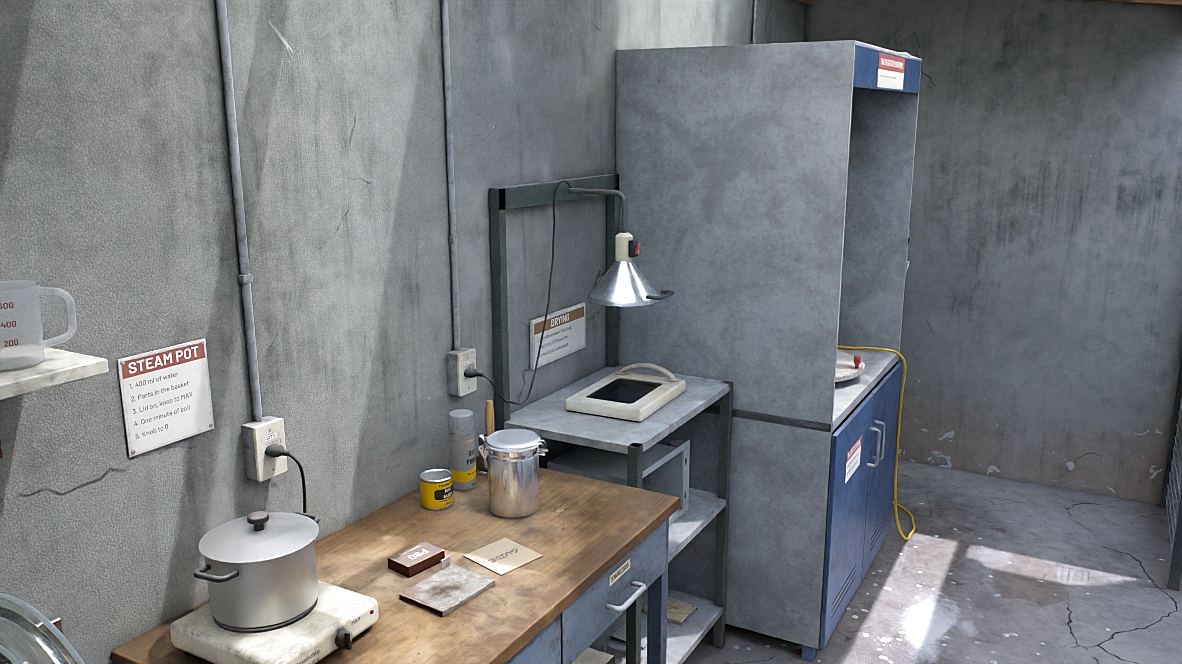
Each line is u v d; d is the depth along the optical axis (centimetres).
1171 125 406.6
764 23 421.6
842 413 302.6
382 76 209.3
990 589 360.5
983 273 456.7
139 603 169.1
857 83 273.2
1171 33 400.0
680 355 313.1
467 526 214.2
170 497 172.4
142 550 168.4
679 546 275.6
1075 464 453.5
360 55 202.6
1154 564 380.2
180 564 176.0
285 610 160.0
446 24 224.2
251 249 182.5
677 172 300.3
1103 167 422.5
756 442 305.7
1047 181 434.8
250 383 185.2
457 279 238.9
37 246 145.9
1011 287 451.7
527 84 260.2
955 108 448.0
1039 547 395.3
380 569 194.0
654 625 236.2
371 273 213.1
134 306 161.7
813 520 301.2
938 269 466.8
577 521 216.7
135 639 168.2
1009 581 366.6
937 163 457.0
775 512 307.3
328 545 204.9
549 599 181.8
